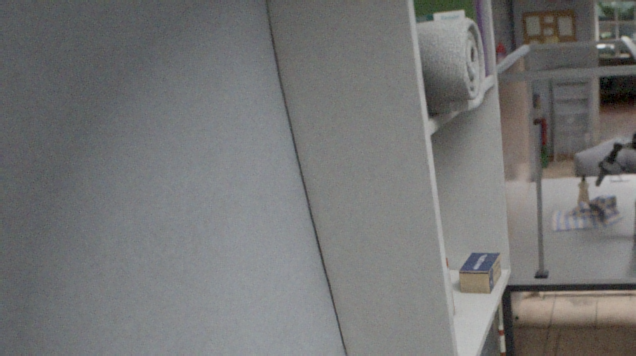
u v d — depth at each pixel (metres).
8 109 0.340
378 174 0.702
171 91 0.492
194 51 0.513
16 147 0.345
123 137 0.443
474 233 1.209
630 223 3.000
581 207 3.142
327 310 0.809
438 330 0.804
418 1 0.906
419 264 0.755
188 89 0.514
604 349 3.500
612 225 3.003
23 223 0.355
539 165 2.309
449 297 0.783
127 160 0.451
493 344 1.564
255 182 0.633
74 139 0.391
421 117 0.654
